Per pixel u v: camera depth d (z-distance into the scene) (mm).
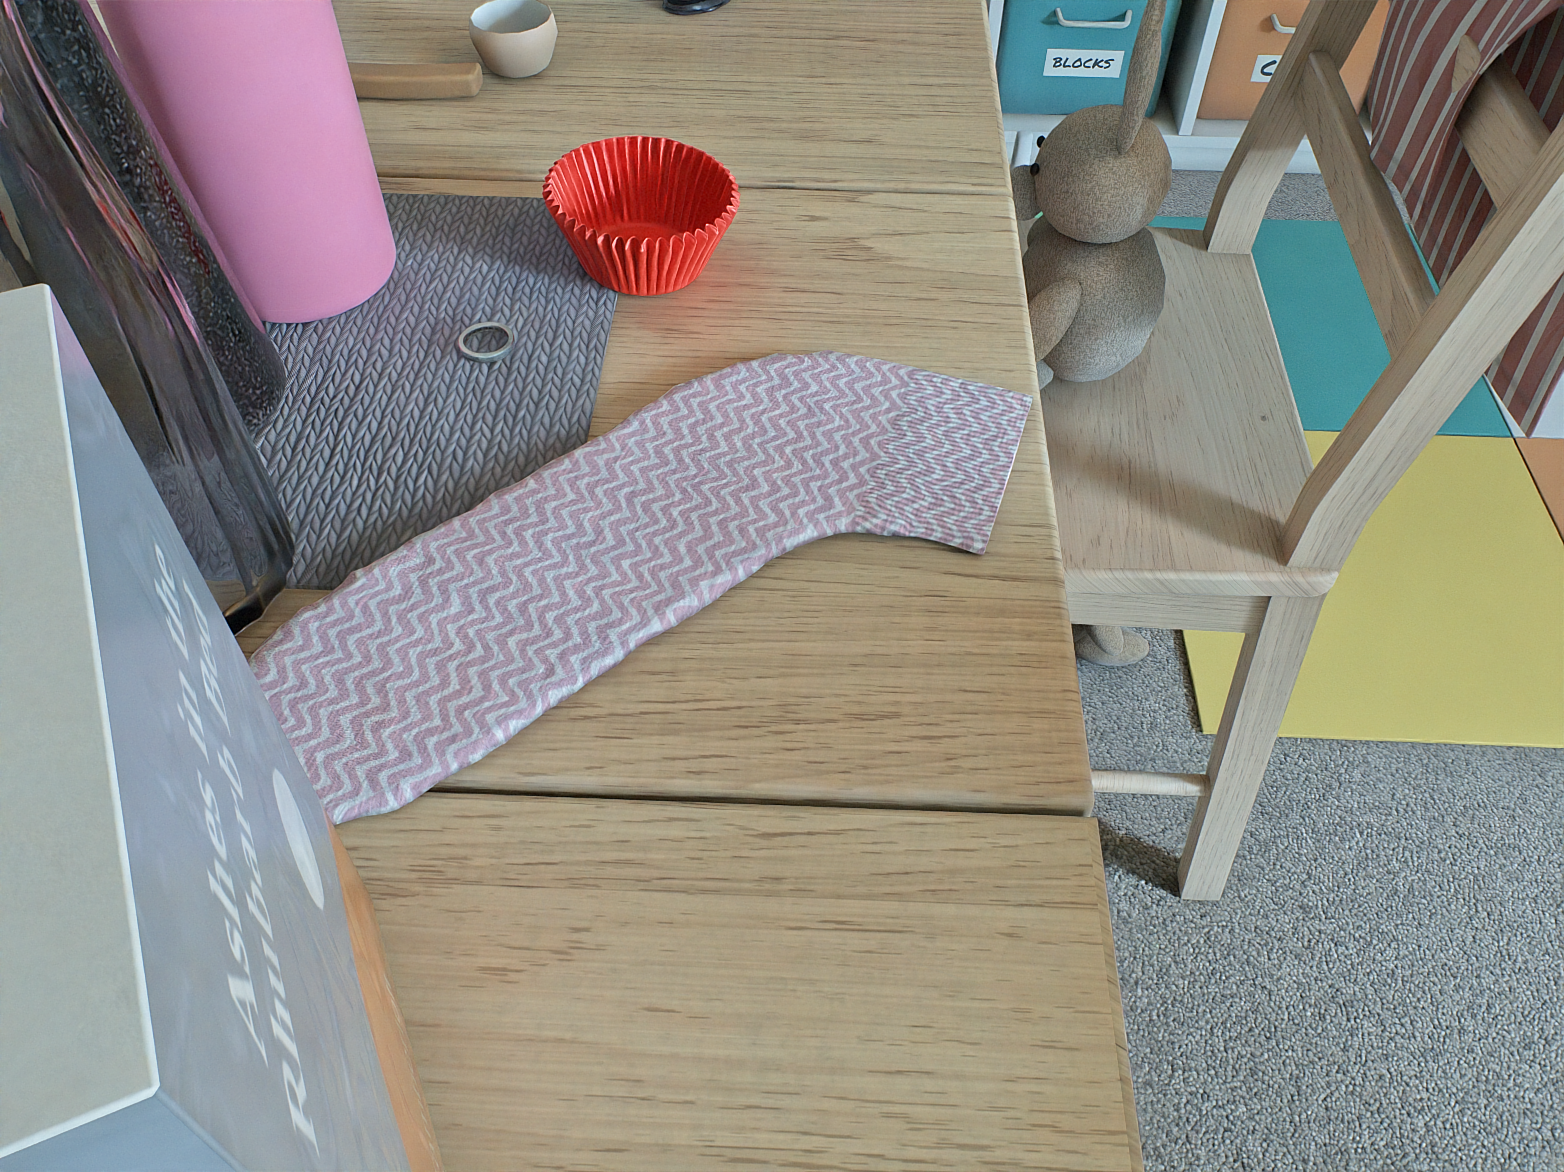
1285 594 814
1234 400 911
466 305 501
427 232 533
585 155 515
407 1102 270
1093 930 335
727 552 411
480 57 636
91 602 149
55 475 161
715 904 338
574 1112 303
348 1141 191
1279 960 1110
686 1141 299
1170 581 806
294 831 243
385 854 347
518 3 622
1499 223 634
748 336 494
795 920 335
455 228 535
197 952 142
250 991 161
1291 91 923
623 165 525
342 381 471
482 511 419
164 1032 120
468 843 349
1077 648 1299
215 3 395
